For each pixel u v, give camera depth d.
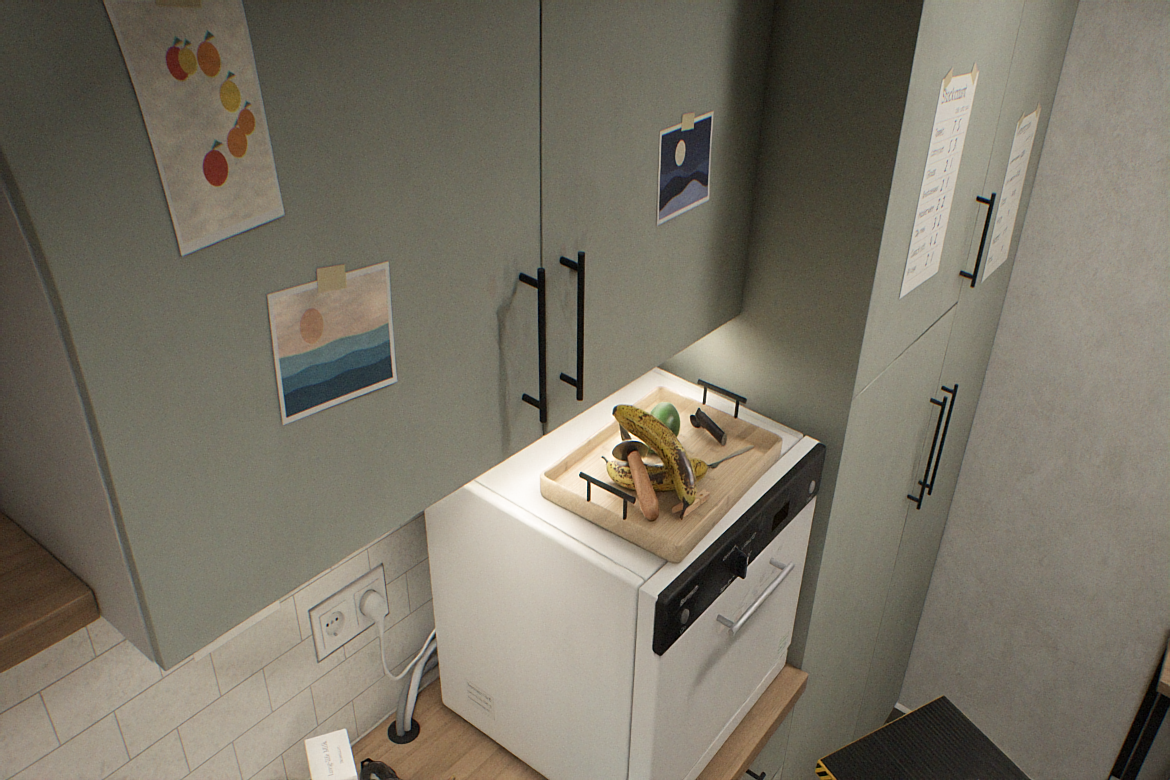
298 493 0.897
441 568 1.483
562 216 1.102
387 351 0.933
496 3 0.899
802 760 2.163
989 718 2.963
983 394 2.542
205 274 0.734
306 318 0.834
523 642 1.434
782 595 1.655
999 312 2.384
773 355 1.605
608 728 1.395
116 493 0.731
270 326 0.805
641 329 1.342
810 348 1.557
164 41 0.648
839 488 1.665
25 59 0.594
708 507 1.378
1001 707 2.920
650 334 1.369
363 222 0.854
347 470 0.942
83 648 1.091
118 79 0.633
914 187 1.461
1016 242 2.280
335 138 0.795
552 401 1.210
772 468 1.501
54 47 0.603
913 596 2.702
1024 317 2.392
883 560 2.186
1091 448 2.428
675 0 1.146
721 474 1.454
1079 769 2.846
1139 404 2.311
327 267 0.835
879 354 1.599
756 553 1.451
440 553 1.467
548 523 1.313
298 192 0.782
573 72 1.032
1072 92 2.111
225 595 0.861
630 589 1.235
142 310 0.698
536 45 0.967
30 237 0.629
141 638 0.829
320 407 0.883
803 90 1.385
